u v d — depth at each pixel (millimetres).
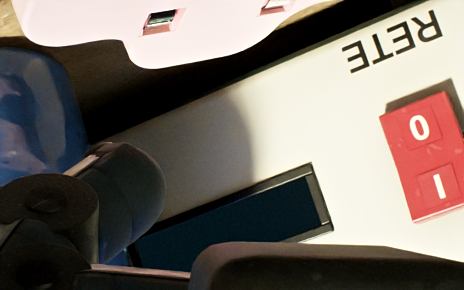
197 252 386
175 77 425
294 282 69
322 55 372
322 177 369
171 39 309
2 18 317
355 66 367
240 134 383
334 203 367
